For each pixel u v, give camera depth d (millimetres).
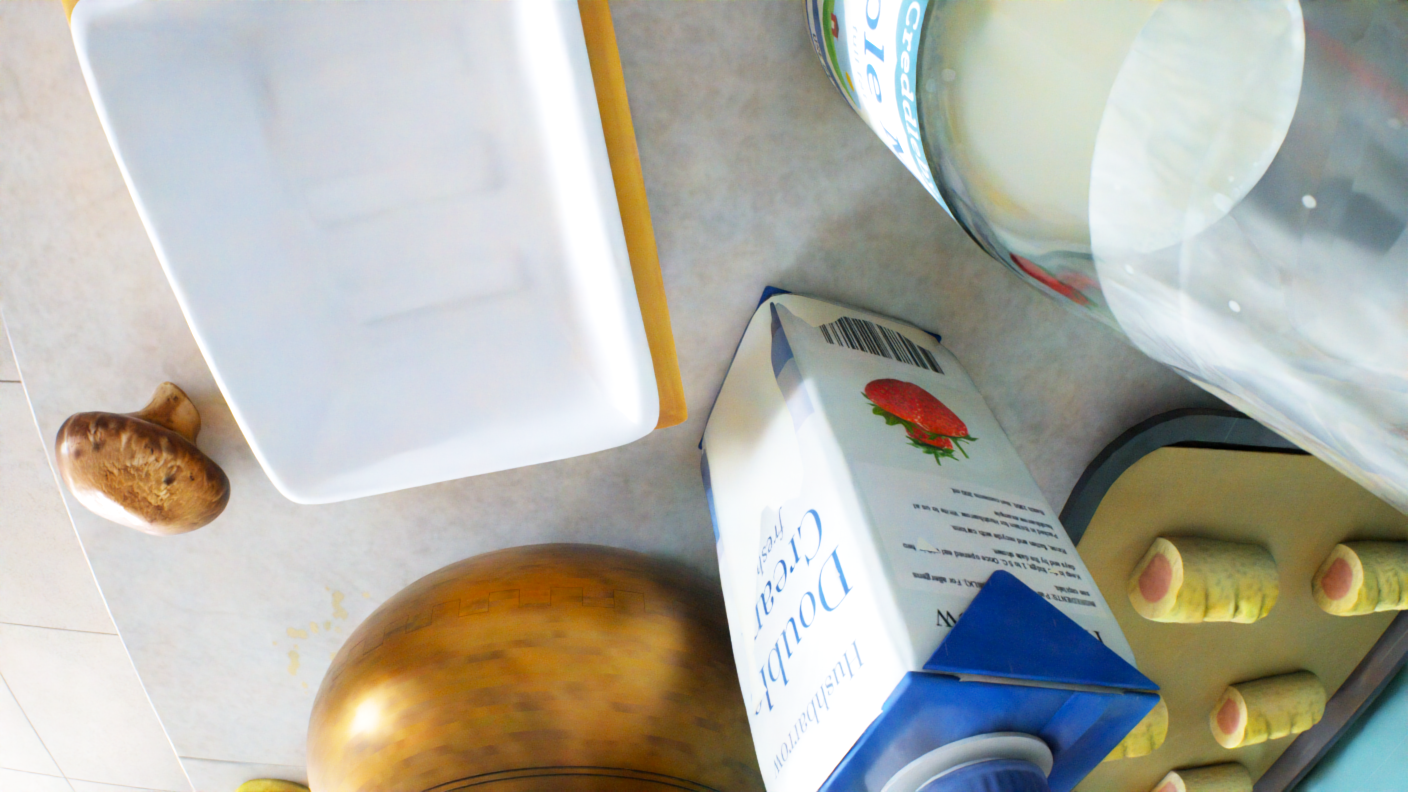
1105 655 137
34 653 1555
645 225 167
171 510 201
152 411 206
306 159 165
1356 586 290
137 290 199
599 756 188
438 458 181
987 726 131
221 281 155
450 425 183
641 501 257
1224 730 354
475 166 167
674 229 207
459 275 181
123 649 1564
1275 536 296
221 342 158
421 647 196
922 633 129
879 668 129
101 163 178
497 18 148
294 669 287
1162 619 277
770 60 185
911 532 149
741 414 211
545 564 212
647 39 180
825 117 194
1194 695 356
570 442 180
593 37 144
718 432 225
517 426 182
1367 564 289
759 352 208
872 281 221
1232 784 388
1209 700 361
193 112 143
